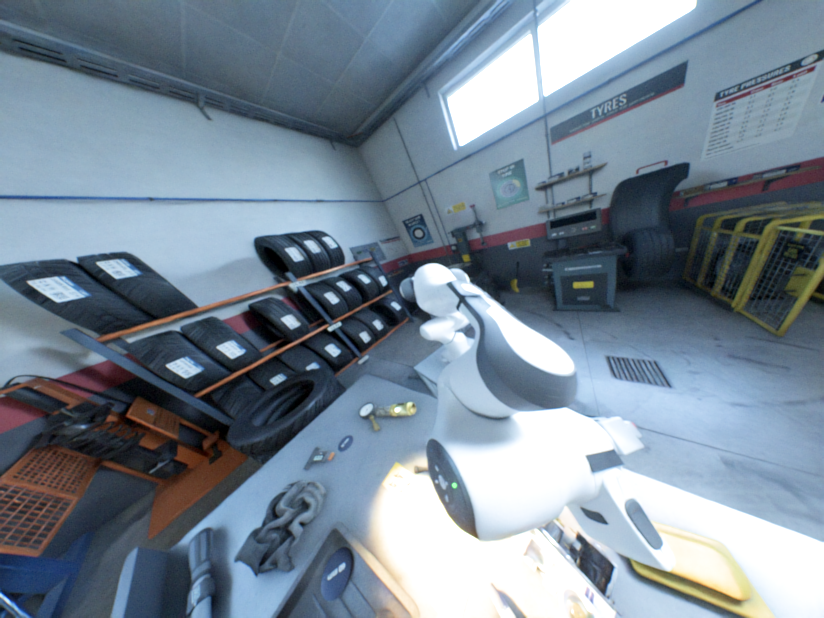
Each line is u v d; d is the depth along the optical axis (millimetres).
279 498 462
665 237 1453
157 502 1260
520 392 145
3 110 1095
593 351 1515
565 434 181
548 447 167
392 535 366
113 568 999
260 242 1676
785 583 235
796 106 1329
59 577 970
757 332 1294
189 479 1362
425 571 315
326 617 297
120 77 1364
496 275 3152
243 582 359
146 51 1413
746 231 1754
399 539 358
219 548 417
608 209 2108
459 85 2138
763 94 1356
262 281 1985
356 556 351
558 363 154
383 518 392
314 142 2534
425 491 416
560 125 1899
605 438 189
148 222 1457
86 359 1231
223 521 465
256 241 1704
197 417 1576
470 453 149
